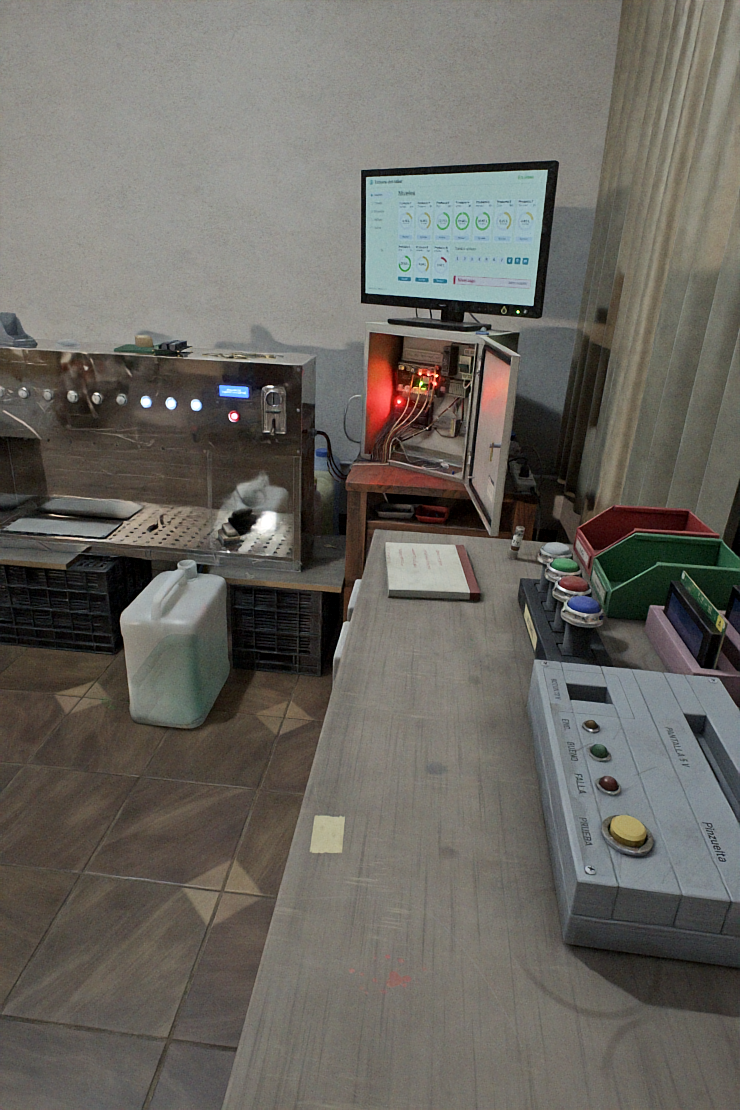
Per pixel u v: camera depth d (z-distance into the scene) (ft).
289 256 9.050
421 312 9.145
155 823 5.005
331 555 7.151
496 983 1.056
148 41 8.286
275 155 8.613
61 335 9.770
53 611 6.971
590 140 8.202
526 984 1.057
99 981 3.904
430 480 6.413
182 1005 3.807
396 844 1.301
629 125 6.304
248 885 4.545
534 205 5.540
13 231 9.294
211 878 4.584
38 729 5.928
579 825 1.160
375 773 1.480
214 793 5.309
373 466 6.770
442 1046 0.967
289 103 8.381
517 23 7.842
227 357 6.159
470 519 6.621
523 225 5.648
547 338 9.105
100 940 4.137
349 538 6.485
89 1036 3.630
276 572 6.704
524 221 5.632
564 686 1.549
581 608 1.758
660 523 2.648
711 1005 1.039
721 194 4.133
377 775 1.475
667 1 5.545
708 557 2.360
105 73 8.463
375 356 6.799
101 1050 3.568
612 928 1.083
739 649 1.860
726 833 1.159
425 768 1.502
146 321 9.569
